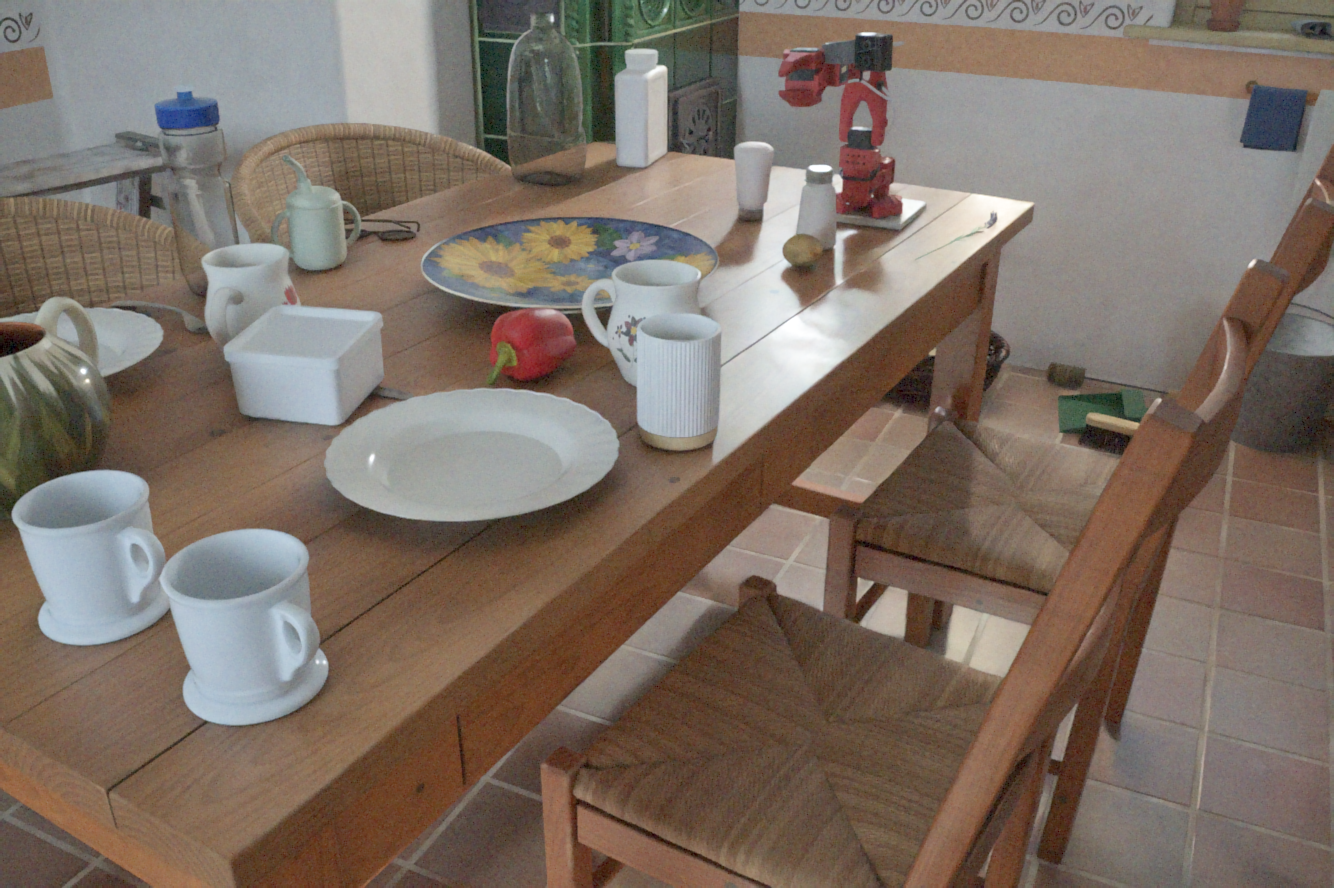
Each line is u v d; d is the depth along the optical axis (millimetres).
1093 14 2843
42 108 2676
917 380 2990
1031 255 3144
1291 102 2660
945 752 1178
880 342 1357
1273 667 2041
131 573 793
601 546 919
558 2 2614
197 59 2503
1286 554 2382
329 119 2412
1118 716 1899
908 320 1430
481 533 935
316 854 741
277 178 2051
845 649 1332
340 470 975
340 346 1113
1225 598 2237
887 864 1045
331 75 2366
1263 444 2798
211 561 755
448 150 2221
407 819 837
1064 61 2914
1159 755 1838
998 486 1692
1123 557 747
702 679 1281
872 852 1063
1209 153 2853
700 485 1025
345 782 694
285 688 735
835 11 3112
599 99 2727
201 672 719
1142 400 2936
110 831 805
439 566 891
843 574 1625
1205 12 2847
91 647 794
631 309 1154
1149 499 723
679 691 1265
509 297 1372
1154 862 1637
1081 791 1572
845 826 1092
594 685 1995
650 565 1079
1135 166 2941
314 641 696
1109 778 1792
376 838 810
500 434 1085
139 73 2592
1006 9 2926
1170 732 1888
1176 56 2799
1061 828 1607
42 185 2041
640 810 1114
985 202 1863
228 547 758
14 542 916
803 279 1509
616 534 935
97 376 967
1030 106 2994
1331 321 2881
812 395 1208
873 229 1718
